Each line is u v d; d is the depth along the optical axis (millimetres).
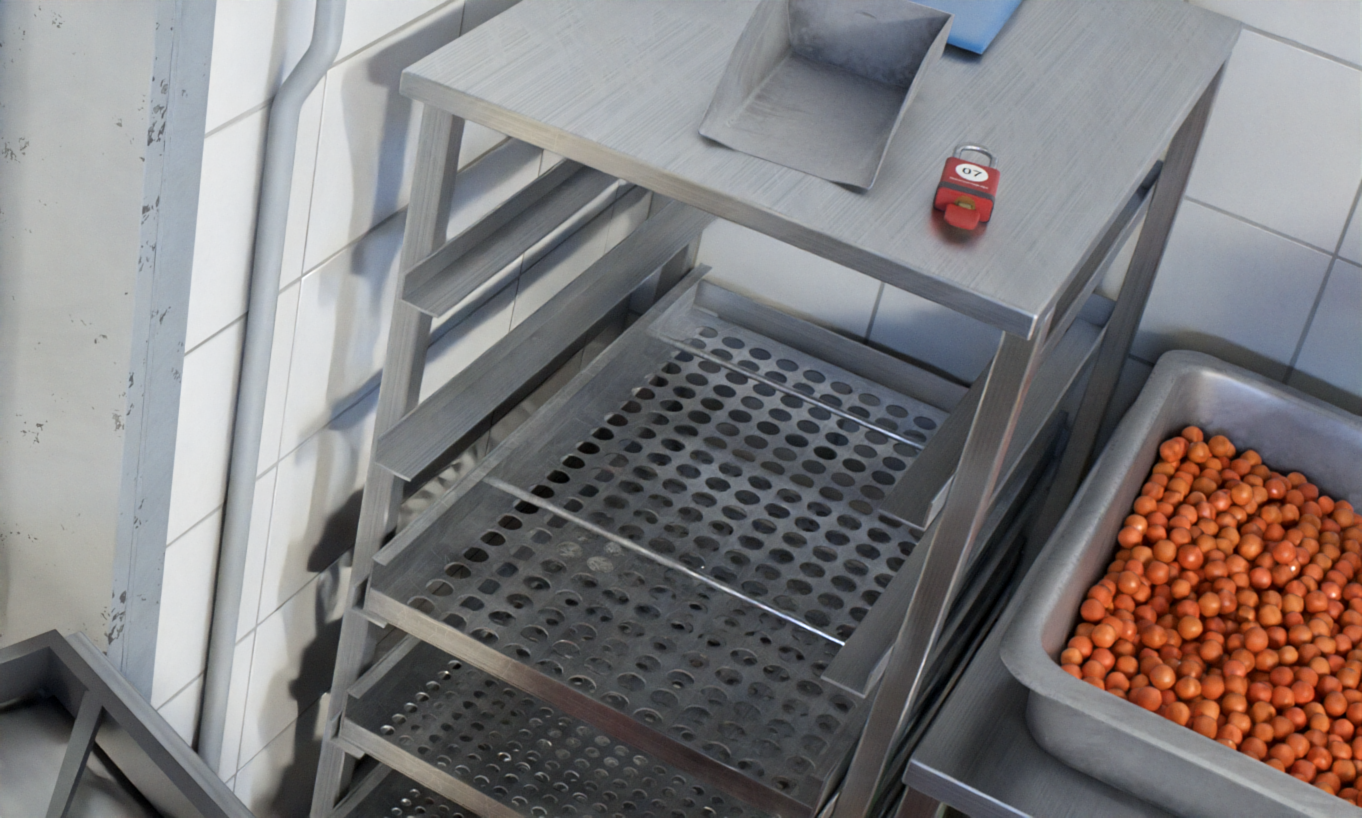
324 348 1663
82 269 1411
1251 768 1301
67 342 1450
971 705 1486
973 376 2002
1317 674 1475
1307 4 1646
